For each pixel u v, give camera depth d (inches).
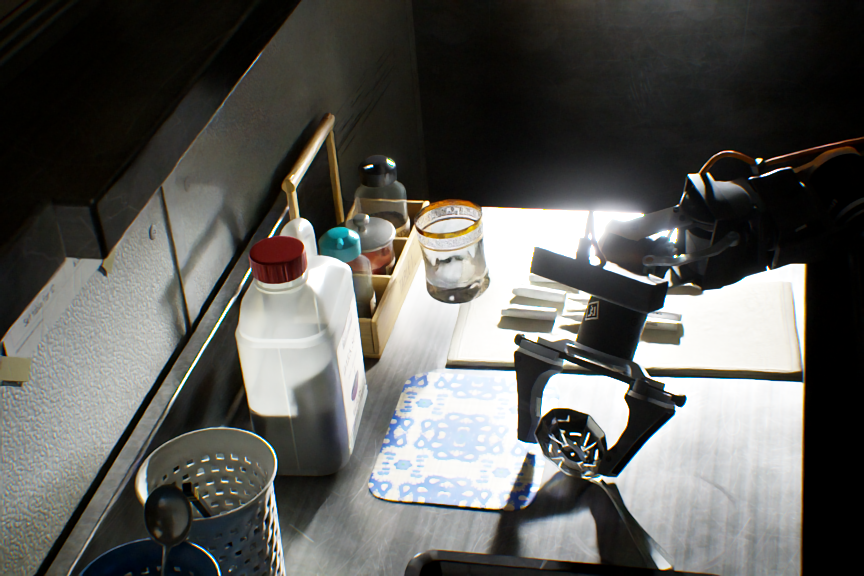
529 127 89.03
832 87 83.22
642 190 89.71
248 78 60.78
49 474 45.55
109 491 47.58
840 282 90.21
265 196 63.67
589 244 50.00
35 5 27.67
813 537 96.22
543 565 45.09
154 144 25.59
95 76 27.59
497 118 89.17
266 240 50.34
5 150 25.21
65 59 28.39
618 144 88.31
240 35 29.39
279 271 49.11
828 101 83.75
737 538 49.03
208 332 54.99
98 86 27.19
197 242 56.34
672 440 53.61
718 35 83.01
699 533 49.37
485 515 50.96
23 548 44.19
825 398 95.31
